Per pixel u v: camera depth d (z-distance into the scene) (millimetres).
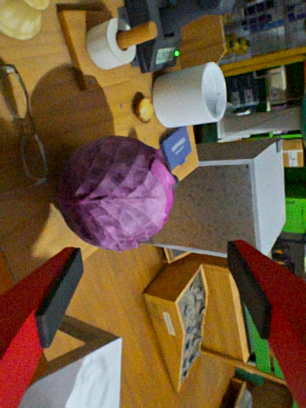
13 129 374
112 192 335
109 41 420
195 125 2514
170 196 386
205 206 1374
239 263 78
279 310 58
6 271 182
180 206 1457
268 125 2178
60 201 367
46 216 417
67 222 375
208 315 2424
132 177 343
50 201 421
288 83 2739
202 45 1510
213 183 1305
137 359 1987
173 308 1889
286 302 60
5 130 366
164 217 389
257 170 1205
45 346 63
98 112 488
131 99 553
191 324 2122
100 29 424
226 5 474
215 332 2475
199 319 2297
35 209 403
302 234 3540
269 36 2801
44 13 401
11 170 374
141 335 2013
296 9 1332
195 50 1541
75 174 350
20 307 62
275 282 67
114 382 765
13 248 380
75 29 425
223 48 1462
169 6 553
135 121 565
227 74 1596
